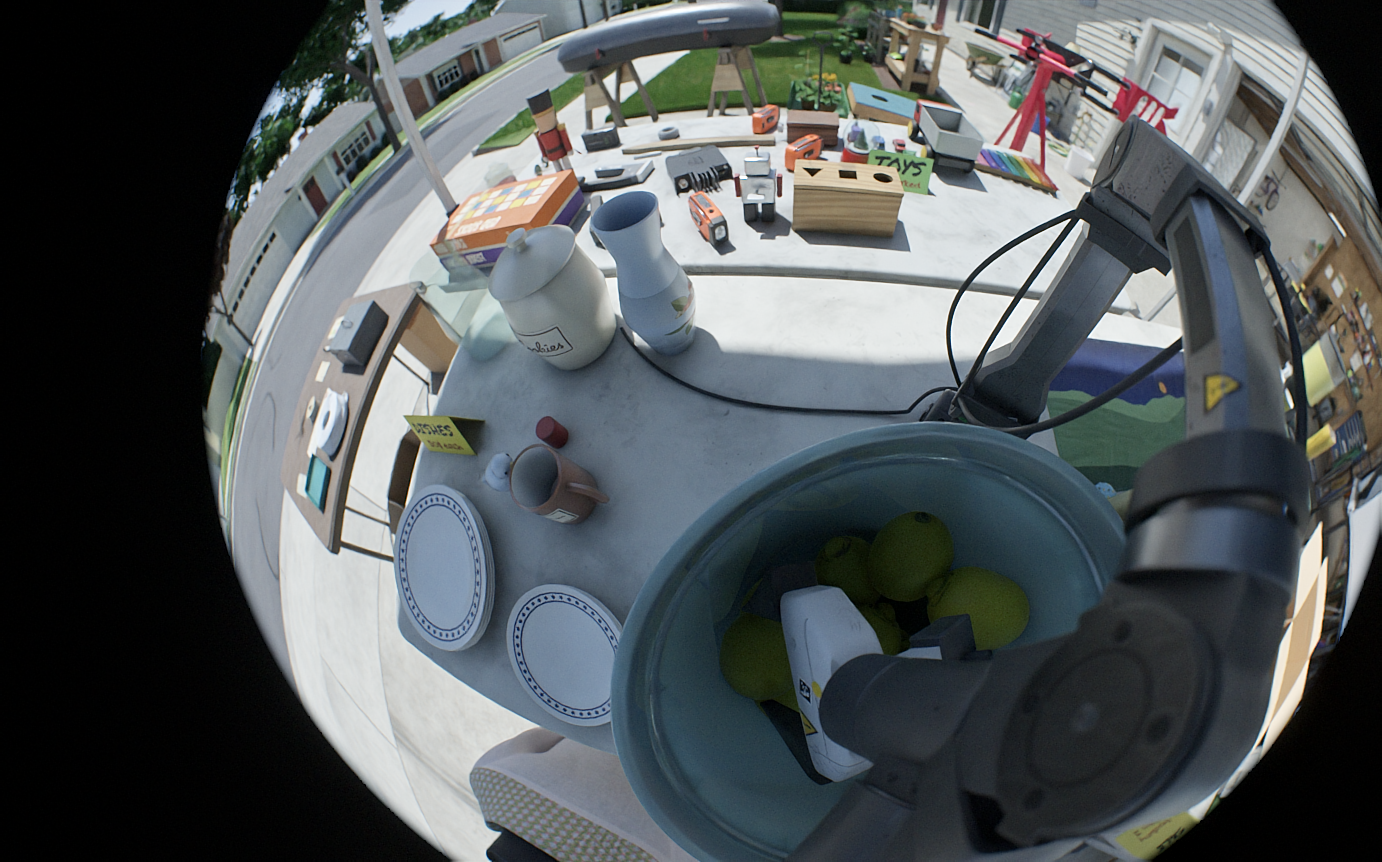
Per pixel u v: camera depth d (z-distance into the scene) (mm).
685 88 3110
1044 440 477
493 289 355
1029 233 224
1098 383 532
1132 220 166
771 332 558
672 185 775
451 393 477
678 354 533
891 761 74
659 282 404
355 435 435
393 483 802
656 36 1599
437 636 241
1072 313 244
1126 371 549
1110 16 1575
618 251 348
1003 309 606
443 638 243
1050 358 277
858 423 487
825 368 529
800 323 568
